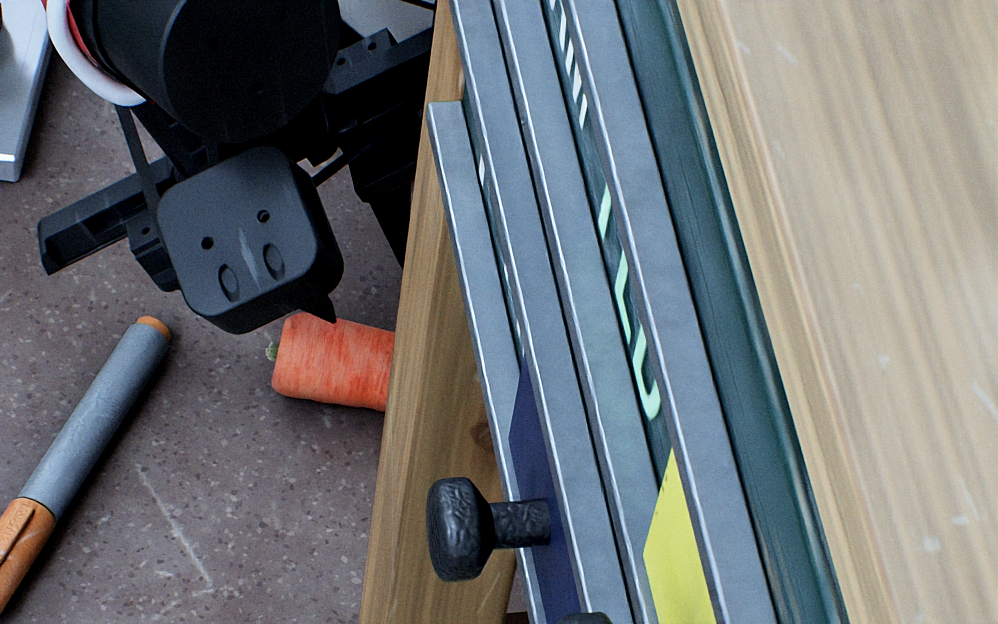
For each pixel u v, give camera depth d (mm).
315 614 1031
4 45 1152
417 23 1129
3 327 1090
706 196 481
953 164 458
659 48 504
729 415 477
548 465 594
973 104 467
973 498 421
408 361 813
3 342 1086
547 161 572
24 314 1094
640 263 497
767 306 457
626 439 534
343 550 1048
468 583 888
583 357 545
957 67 471
